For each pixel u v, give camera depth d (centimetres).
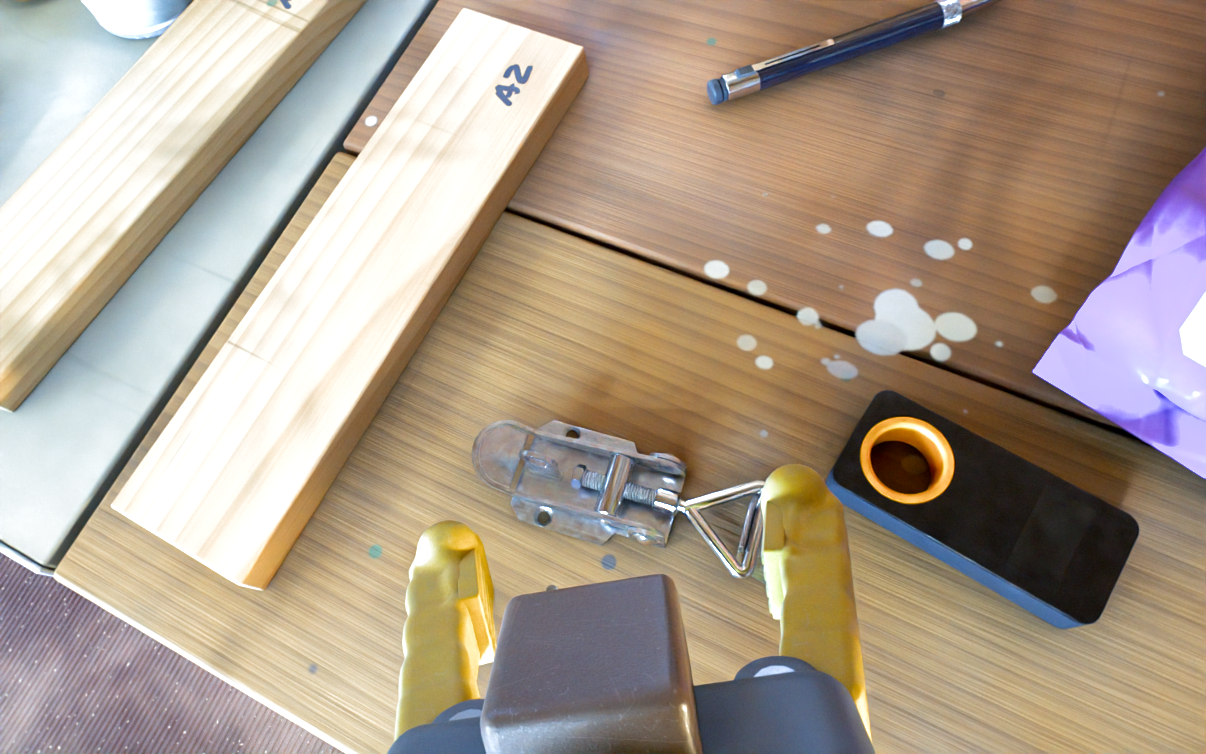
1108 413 28.2
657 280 34.0
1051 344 28.8
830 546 21.8
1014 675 27.0
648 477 30.7
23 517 33.5
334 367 32.2
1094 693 26.5
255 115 39.1
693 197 35.3
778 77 36.0
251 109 38.8
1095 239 32.3
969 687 27.0
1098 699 26.4
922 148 34.8
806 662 17.1
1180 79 34.5
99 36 43.4
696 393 31.9
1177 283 27.8
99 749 120.4
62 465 34.2
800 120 36.0
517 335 33.8
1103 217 32.6
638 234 34.9
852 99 36.1
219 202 38.3
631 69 38.2
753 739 13.7
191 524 30.5
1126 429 28.2
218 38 39.6
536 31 37.4
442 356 33.9
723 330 32.8
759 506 29.3
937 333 31.6
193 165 37.4
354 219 34.7
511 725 12.2
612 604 14.5
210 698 121.1
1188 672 26.4
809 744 13.4
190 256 37.4
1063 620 26.2
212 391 32.4
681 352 32.7
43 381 35.8
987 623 27.6
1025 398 30.9
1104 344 28.4
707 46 38.2
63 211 36.8
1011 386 30.7
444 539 24.7
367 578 30.8
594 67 38.5
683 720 12.1
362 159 35.8
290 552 31.6
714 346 32.6
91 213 36.5
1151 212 29.3
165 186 36.7
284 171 38.5
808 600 19.6
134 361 35.6
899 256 33.0
